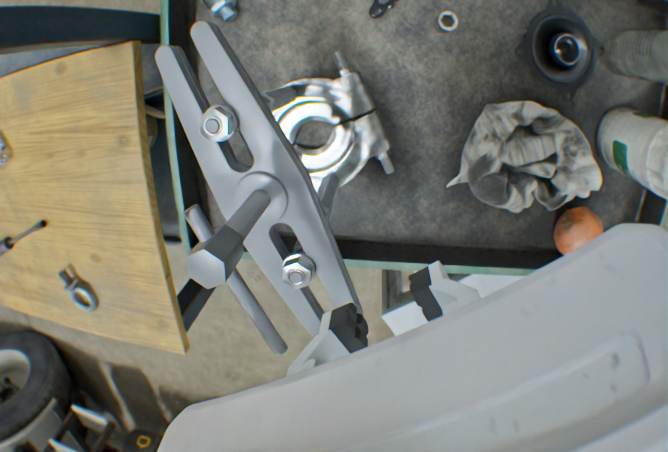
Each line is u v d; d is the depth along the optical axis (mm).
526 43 349
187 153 476
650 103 380
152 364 1950
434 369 91
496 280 703
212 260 167
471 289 121
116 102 401
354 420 91
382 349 110
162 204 879
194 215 172
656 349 52
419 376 92
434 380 88
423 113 446
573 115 414
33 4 1092
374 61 424
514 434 64
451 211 498
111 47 370
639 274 69
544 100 413
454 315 105
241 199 254
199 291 660
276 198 251
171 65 220
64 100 405
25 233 502
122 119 411
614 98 391
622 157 359
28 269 559
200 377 1930
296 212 258
